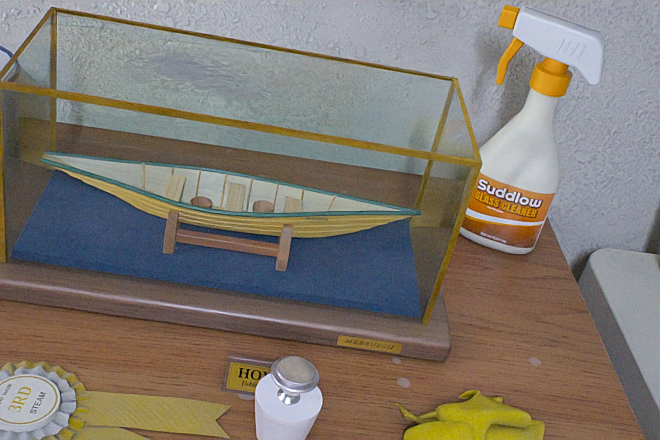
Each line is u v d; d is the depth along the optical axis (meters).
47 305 0.631
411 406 0.619
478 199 0.789
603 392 0.671
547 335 0.718
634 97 0.879
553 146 0.756
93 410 0.558
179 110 0.563
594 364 0.698
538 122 0.743
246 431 0.571
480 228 0.801
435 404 0.625
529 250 0.809
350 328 0.645
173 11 0.812
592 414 0.648
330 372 0.632
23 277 0.623
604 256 0.934
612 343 0.845
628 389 0.801
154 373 0.599
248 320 0.637
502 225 0.792
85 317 0.632
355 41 0.834
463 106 0.652
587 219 0.967
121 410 0.563
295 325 0.641
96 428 0.549
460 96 0.667
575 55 0.706
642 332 0.831
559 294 0.771
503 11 0.711
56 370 0.579
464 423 0.581
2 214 0.607
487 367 0.670
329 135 0.573
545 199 0.772
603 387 0.676
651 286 0.902
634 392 0.790
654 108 0.887
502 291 0.758
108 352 0.607
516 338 0.707
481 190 0.784
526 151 0.755
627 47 0.846
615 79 0.866
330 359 0.644
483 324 0.714
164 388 0.589
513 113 0.886
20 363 0.581
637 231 0.979
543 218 0.788
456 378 0.653
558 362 0.691
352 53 0.842
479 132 0.898
